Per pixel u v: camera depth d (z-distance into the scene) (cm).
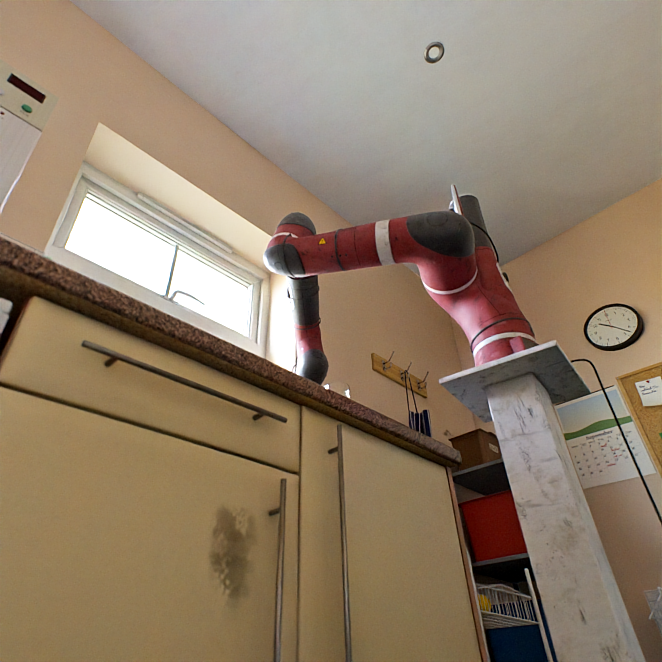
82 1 202.9
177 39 213.1
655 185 276.1
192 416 80.1
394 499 107.4
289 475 89.7
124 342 77.5
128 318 77.4
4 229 139.6
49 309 71.7
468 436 242.7
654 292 252.1
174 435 77.8
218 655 67.2
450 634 101.3
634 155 263.7
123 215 204.3
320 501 91.7
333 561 87.8
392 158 259.1
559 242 302.5
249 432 86.9
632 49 222.4
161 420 76.2
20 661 53.4
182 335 82.1
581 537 85.5
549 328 282.9
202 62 220.2
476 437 239.9
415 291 316.1
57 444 64.3
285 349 209.3
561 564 85.4
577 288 281.4
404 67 223.5
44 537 59.1
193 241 221.6
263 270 244.9
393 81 228.1
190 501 73.5
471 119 243.7
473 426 288.6
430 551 108.3
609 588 82.6
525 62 224.1
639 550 213.8
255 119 240.7
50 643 55.6
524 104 239.0
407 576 99.7
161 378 79.2
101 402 71.0
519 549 206.3
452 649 99.8
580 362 262.5
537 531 89.6
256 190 236.7
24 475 60.4
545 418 97.9
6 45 169.9
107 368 73.5
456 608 106.2
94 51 199.2
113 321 77.9
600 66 227.2
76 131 173.8
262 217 230.2
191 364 84.8
